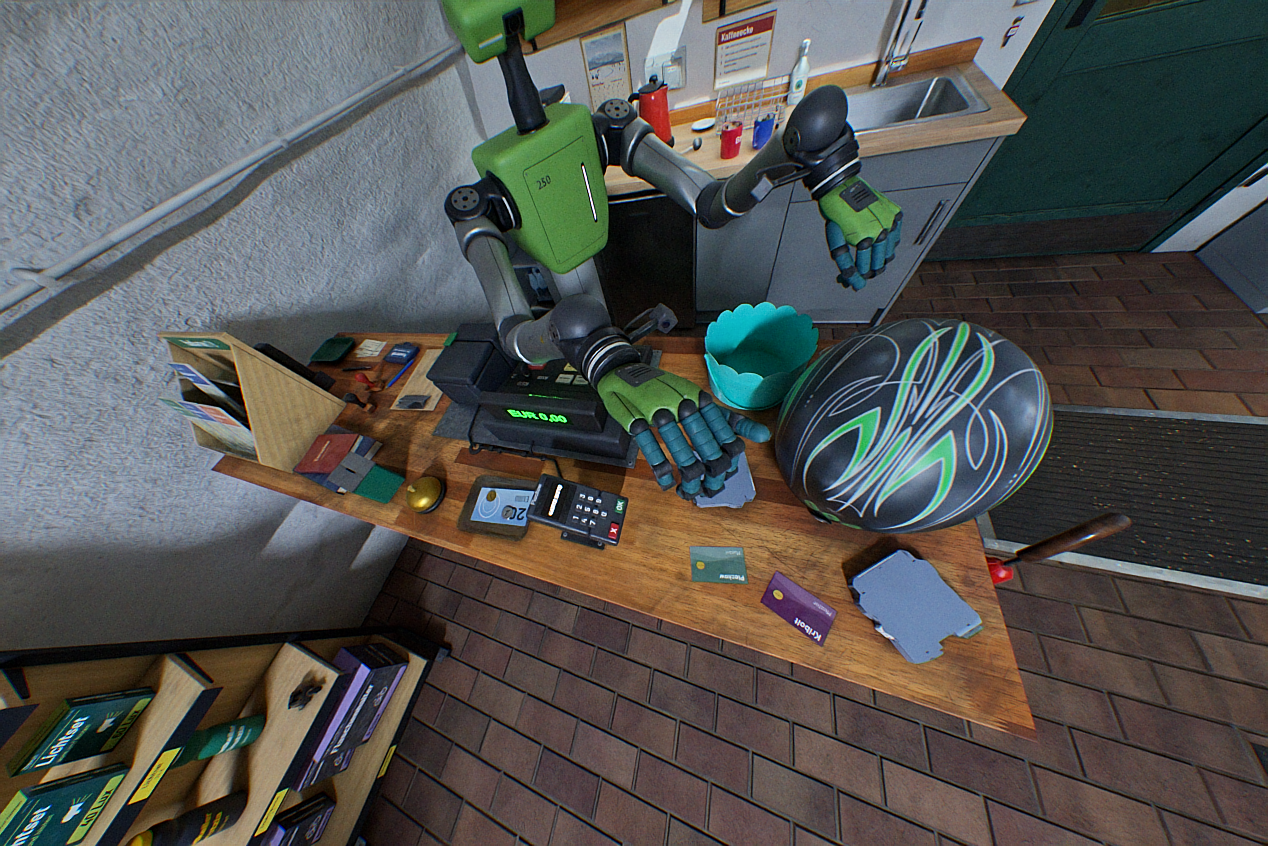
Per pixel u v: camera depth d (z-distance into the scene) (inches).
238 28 32.99
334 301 49.83
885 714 38.78
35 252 25.92
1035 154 55.21
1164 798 31.40
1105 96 48.32
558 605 54.34
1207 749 32.25
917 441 11.79
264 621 47.56
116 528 33.58
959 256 70.82
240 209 37.50
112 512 33.05
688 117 61.27
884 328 14.33
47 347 27.83
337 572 56.28
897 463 12.18
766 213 54.10
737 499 20.29
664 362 28.82
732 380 21.73
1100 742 34.01
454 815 43.50
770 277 63.76
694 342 29.21
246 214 38.14
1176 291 56.73
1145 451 45.86
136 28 27.29
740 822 37.12
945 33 46.93
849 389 13.49
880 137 42.51
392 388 36.95
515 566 22.23
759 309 23.56
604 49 56.72
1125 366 52.63
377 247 54.62
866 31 48.58
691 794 39.21
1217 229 56.81
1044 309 60.96
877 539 17.94
